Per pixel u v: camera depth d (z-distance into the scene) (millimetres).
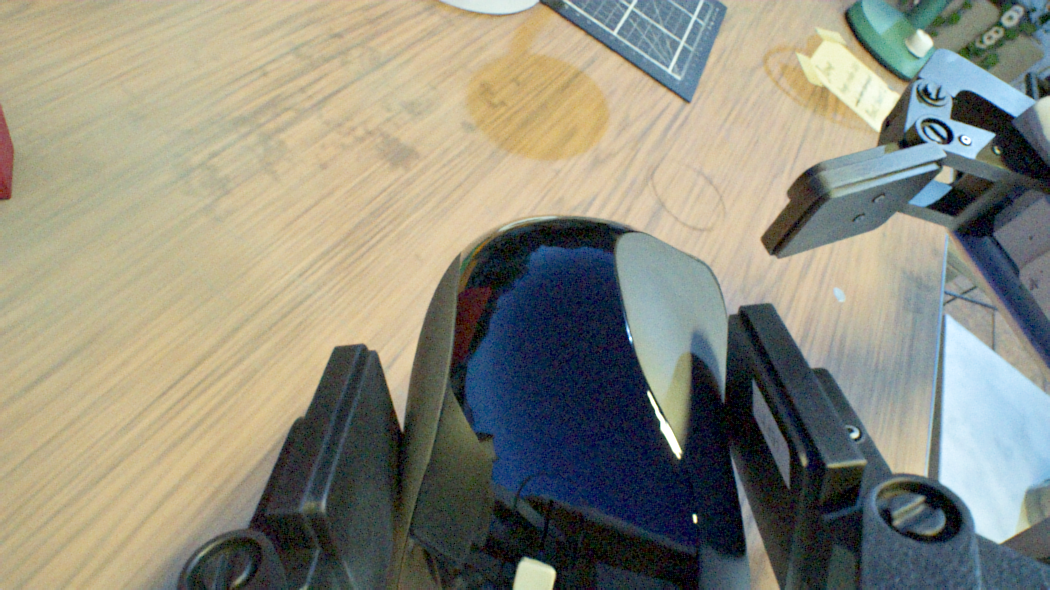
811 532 88
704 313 131
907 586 68
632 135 429
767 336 104
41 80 273
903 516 77
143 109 287
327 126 326
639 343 113
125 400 225
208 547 83
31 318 225
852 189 153
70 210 251
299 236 288
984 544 77
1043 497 618
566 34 459
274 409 245
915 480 79
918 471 379
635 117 442
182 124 292
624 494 105
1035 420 718
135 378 230
